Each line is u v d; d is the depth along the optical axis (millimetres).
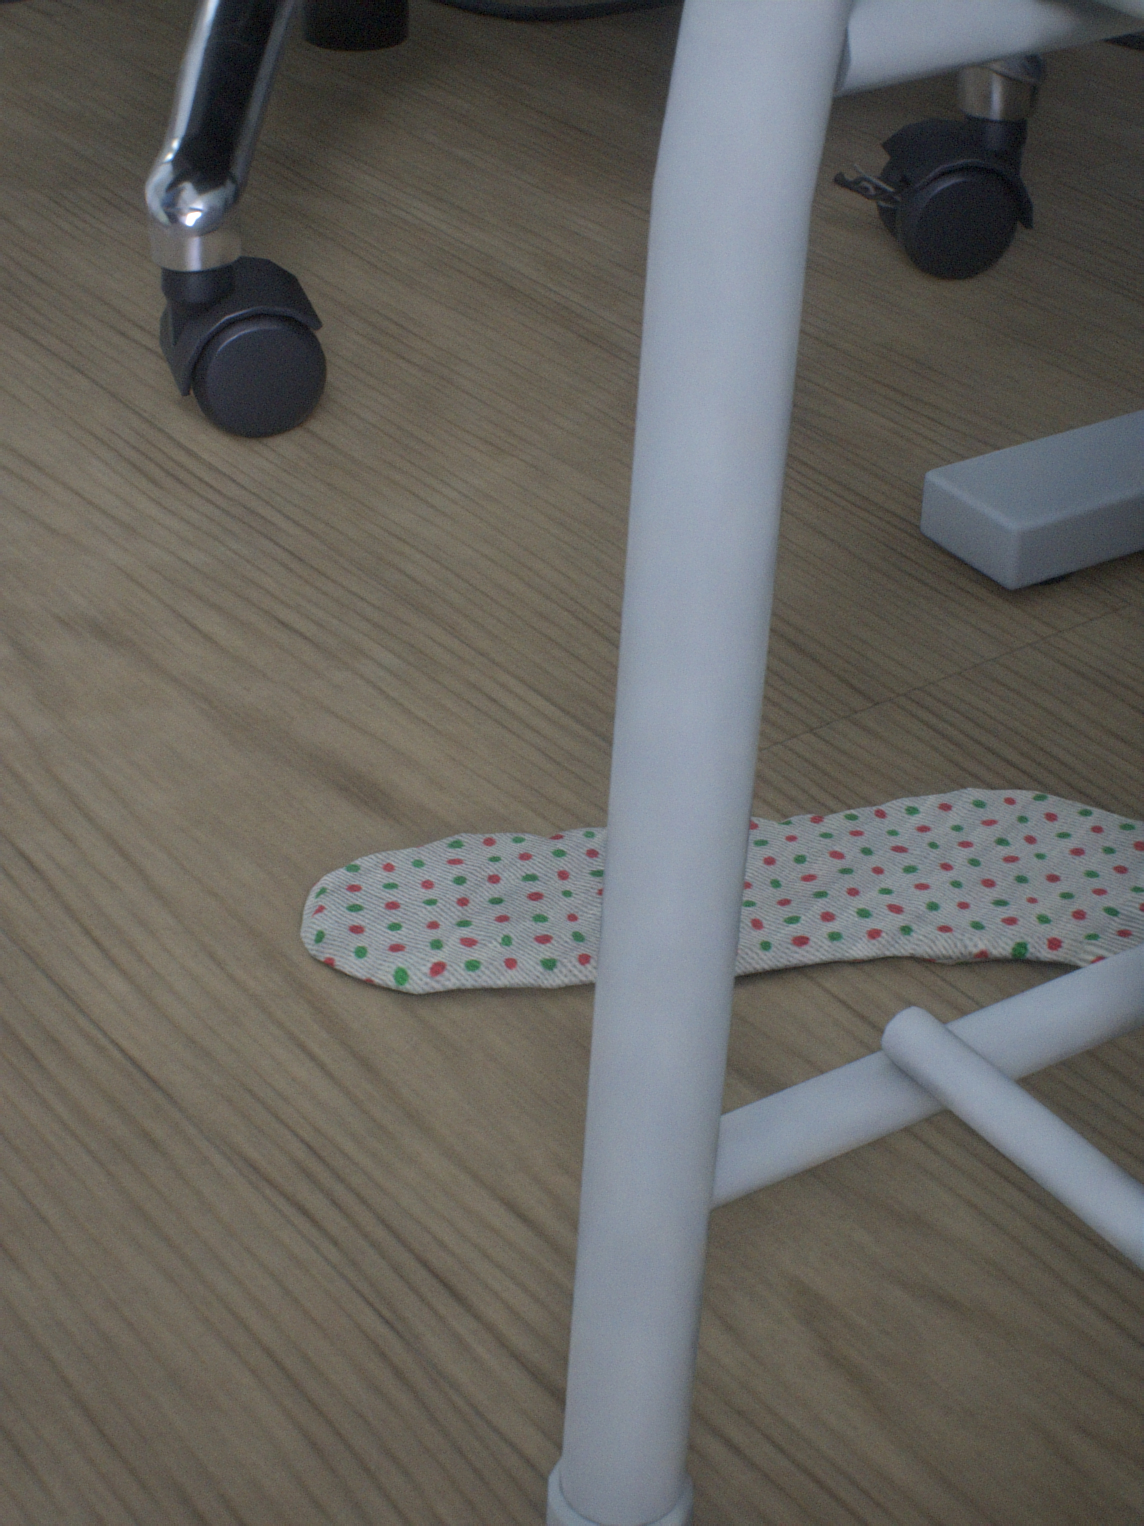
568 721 909
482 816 862
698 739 494
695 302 456
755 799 872
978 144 1197
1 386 1116
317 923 801
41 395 1109
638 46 1470
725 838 507
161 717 909
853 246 1246
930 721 912
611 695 923
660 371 466
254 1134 736
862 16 450
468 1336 675
